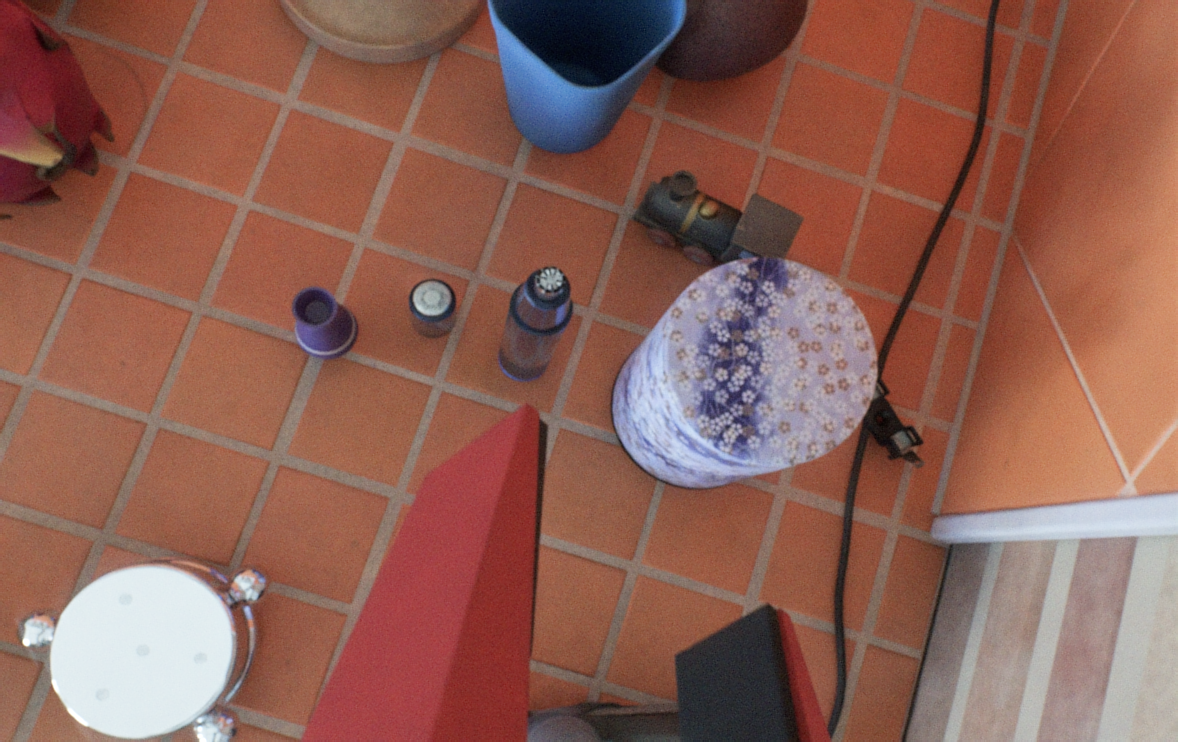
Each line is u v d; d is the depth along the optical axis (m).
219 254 0.483
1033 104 0.547
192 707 0.406
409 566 0.102
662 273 0.507
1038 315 0.469
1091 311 0.425
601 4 0.470
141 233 0.480
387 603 0.098
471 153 0.506
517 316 0.388
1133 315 0.394
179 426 0.468
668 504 0.487
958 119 0.540
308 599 0.461
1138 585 0.358
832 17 0.543
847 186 0.526
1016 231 0.522
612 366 0.495
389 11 0.492
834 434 0.376
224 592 0.424
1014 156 0.540
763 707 0.121
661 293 0.505
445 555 0.097
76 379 0.465
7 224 0.474
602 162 0.513
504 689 0.082
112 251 0.477
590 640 0.471
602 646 0.471
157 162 0.487
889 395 0.509
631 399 0.438
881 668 0.484
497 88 0.513
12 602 0.446
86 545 0.453
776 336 0.380
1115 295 0.411
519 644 0.087
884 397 0.499
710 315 0.379
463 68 0.513
